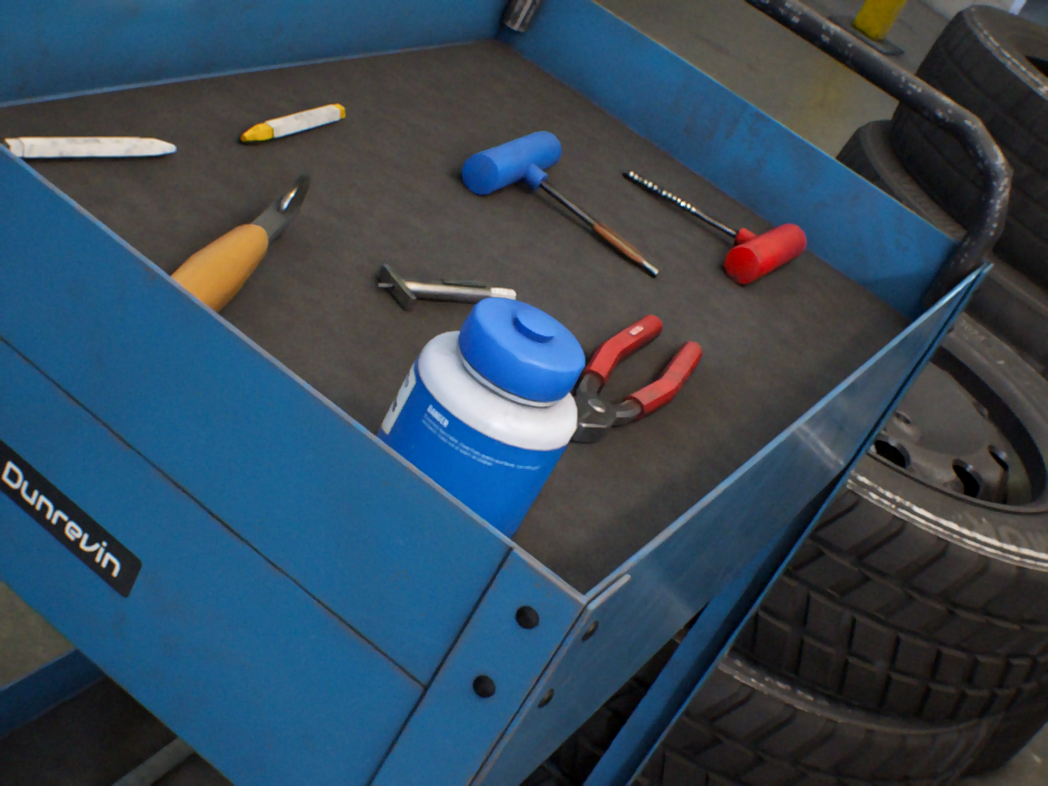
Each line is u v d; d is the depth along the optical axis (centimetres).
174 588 67.7
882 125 226.1
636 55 128.8
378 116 107.4
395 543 62.1
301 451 63.1
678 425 90.5
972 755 160.5
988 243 118.4
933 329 113.9
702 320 104.3
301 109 102.5
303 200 91.9
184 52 97.1
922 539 136.5
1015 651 145.0
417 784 63.9
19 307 67.9
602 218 110.8
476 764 62.4
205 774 144.0
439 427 66.2
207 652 67.7
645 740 143.3
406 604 62.5
